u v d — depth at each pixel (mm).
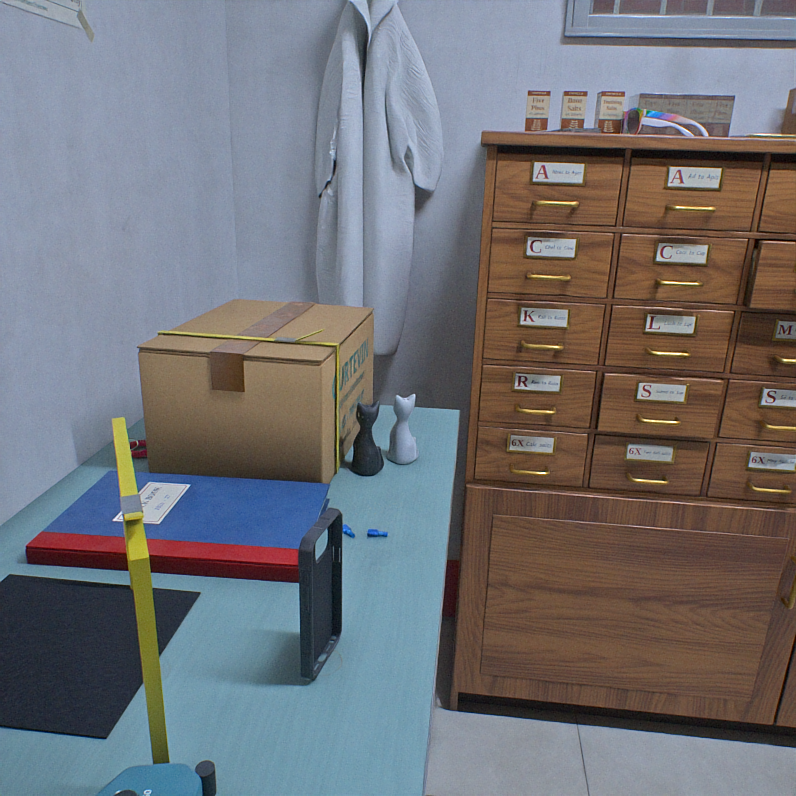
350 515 958
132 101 1178
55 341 1005
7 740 580
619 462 1417
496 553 1490
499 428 1422
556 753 1556
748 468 1389
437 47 1534
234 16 1559
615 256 1290
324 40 1555
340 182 1525
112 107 1116
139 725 599
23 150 907
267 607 759
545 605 1518
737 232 1253
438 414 1344
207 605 759
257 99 1610
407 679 662
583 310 1326
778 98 1493
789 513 1391
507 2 1491
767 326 1298
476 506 1462
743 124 1516
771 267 1236
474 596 1533
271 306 1261
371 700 635
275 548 828
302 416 975
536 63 1523
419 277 1701
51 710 608
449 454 1165
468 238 1659
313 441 985
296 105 1605
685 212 1250
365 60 1546
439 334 1742
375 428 1265
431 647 706
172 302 1385
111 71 1106
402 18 1492
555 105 1545
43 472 996
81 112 1032
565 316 1333
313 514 909
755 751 1579
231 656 684
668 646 1517
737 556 1430
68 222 1017
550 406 1395
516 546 1479
